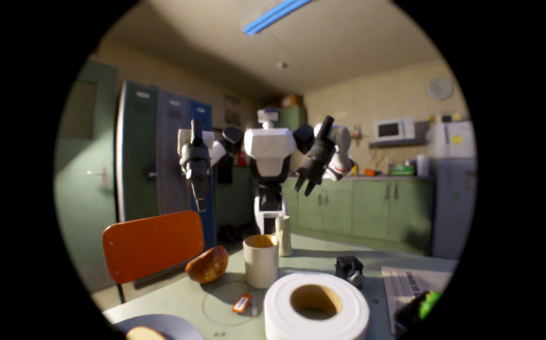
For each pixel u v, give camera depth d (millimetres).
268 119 896
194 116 1662
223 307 272
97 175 1136
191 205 1633
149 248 544
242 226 2811
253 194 2968
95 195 1120
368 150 2301
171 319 217
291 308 211
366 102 2286
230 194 2628
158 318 215
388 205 1704
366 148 2317
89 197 1082
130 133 1190
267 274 327
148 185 1307
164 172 1420
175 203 1497
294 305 251
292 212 2485
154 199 1344
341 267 310
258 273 325
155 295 288
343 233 2022
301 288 259
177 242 636
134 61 1495
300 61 1991
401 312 145
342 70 2151
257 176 874
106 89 1161
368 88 2252
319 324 179
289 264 422
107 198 1195
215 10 1205
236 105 2744
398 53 1659
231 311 263
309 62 2007
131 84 1171
